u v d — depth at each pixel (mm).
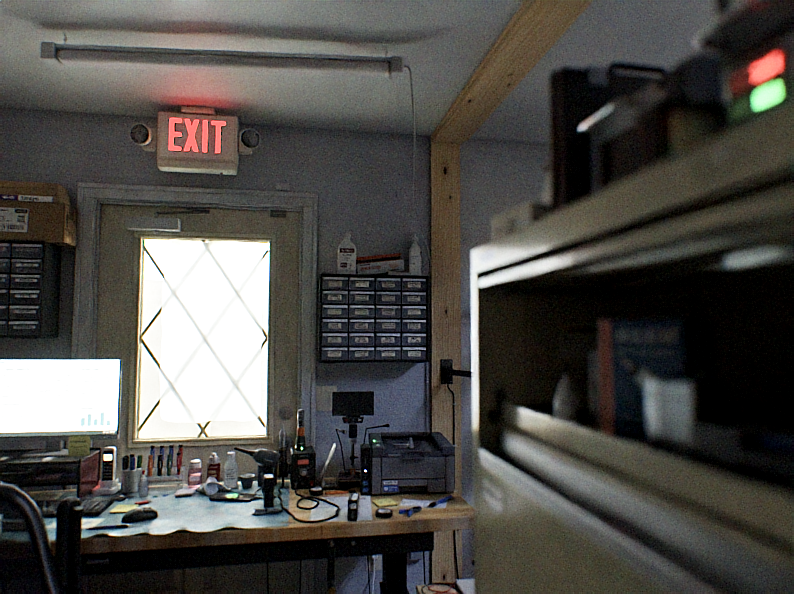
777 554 425
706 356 714
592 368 910
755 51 505
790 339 883
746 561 446
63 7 1714
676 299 1087
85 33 1863
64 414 2150
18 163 2475
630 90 857
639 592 528
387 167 2778
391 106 2460
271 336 2643
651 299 1077
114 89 2292
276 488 2287
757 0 450
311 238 2677
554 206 853
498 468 895
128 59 1844
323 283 2679
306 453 2289
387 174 2776
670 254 660
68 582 1591
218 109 2496
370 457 2294
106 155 2543
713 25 493
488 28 1828
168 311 2580
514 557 826
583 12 1736
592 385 909
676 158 484
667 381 634
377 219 2753
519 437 914
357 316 2634
